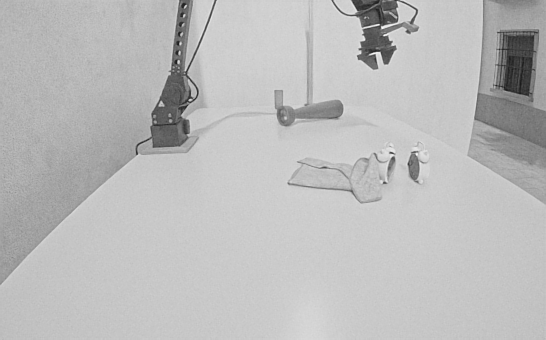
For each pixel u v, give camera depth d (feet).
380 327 0.774
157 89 3.947
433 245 1.147
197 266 1.079
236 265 1.091
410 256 1.093
